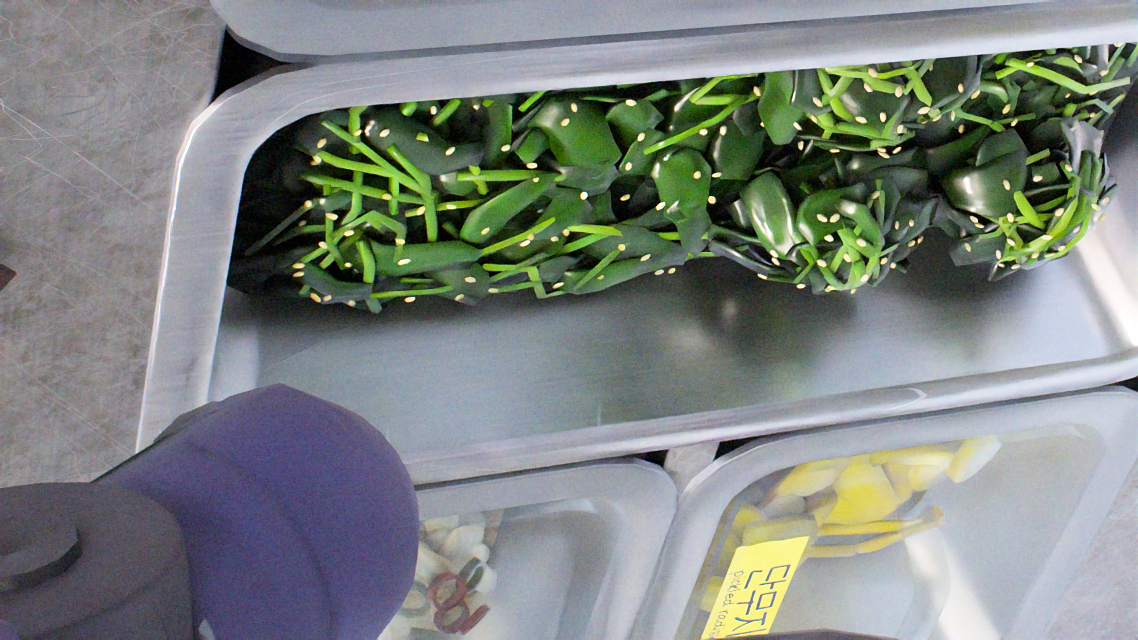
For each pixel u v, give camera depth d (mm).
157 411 715
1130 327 871
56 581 101
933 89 766
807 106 753
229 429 112
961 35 719
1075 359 863
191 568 105
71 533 103
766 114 770
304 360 778
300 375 775
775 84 760
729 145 788
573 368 804
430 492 788
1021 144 823
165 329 692
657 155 781
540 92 745
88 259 667
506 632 932
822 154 804
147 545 103
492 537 918
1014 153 824
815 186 801
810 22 697
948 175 824
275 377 772
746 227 803
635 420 800
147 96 633
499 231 773
